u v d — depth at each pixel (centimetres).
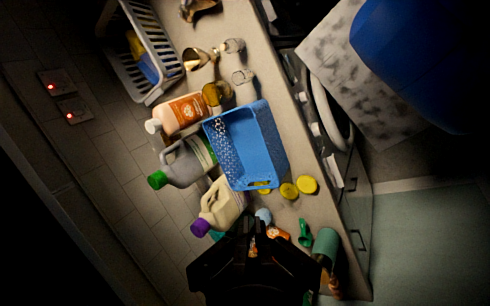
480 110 27.0
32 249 59.5
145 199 86.7
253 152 80.0
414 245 98.8
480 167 118.5
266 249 21.3
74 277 65.2
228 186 80.6
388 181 147.7
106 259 72.8
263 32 60.5
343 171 98.4
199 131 87.2
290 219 86.9
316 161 70.1
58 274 62.5
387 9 27.4
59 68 73.0
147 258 82.3
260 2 67.3
